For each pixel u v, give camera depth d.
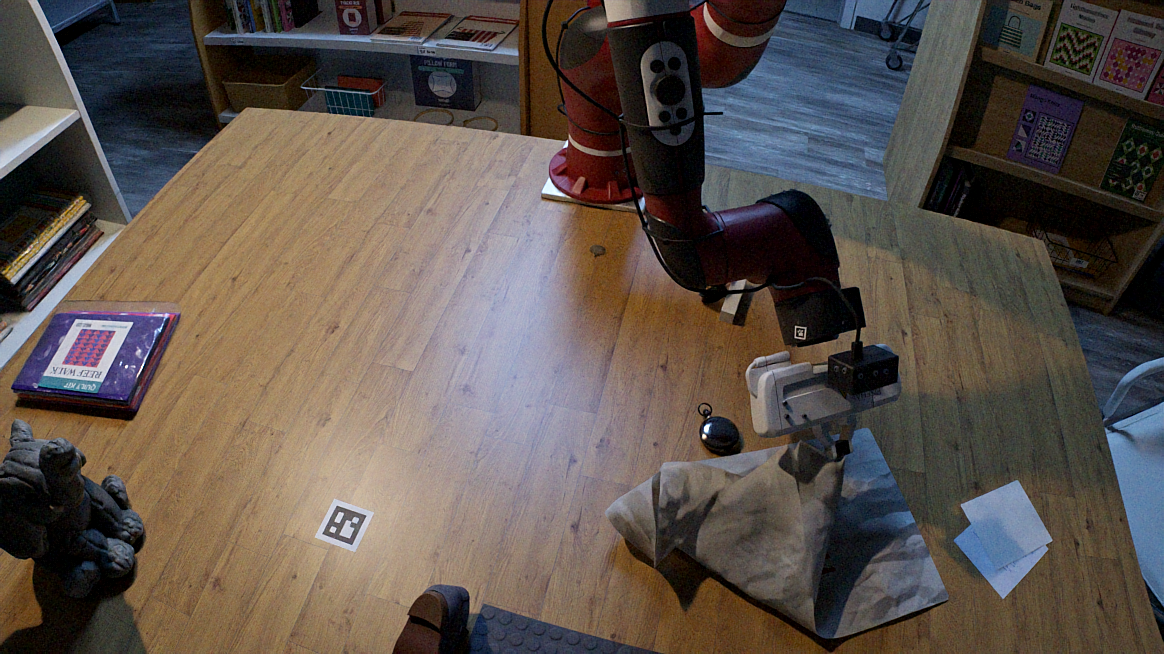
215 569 0.742
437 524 0.813
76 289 1.068
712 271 0.759
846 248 1.203
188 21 3.813
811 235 0.746
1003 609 0.729
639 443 0.907
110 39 3.721
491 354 1.004
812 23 3.808
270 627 0.700
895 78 3.356
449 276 1.115
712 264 0.753
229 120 2.629
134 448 0.850
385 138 1.404
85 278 1.089
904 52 3.640
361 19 2.252
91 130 1.162
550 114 2.302
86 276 1.093
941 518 0.827
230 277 1.099
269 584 0.738
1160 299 2.186
